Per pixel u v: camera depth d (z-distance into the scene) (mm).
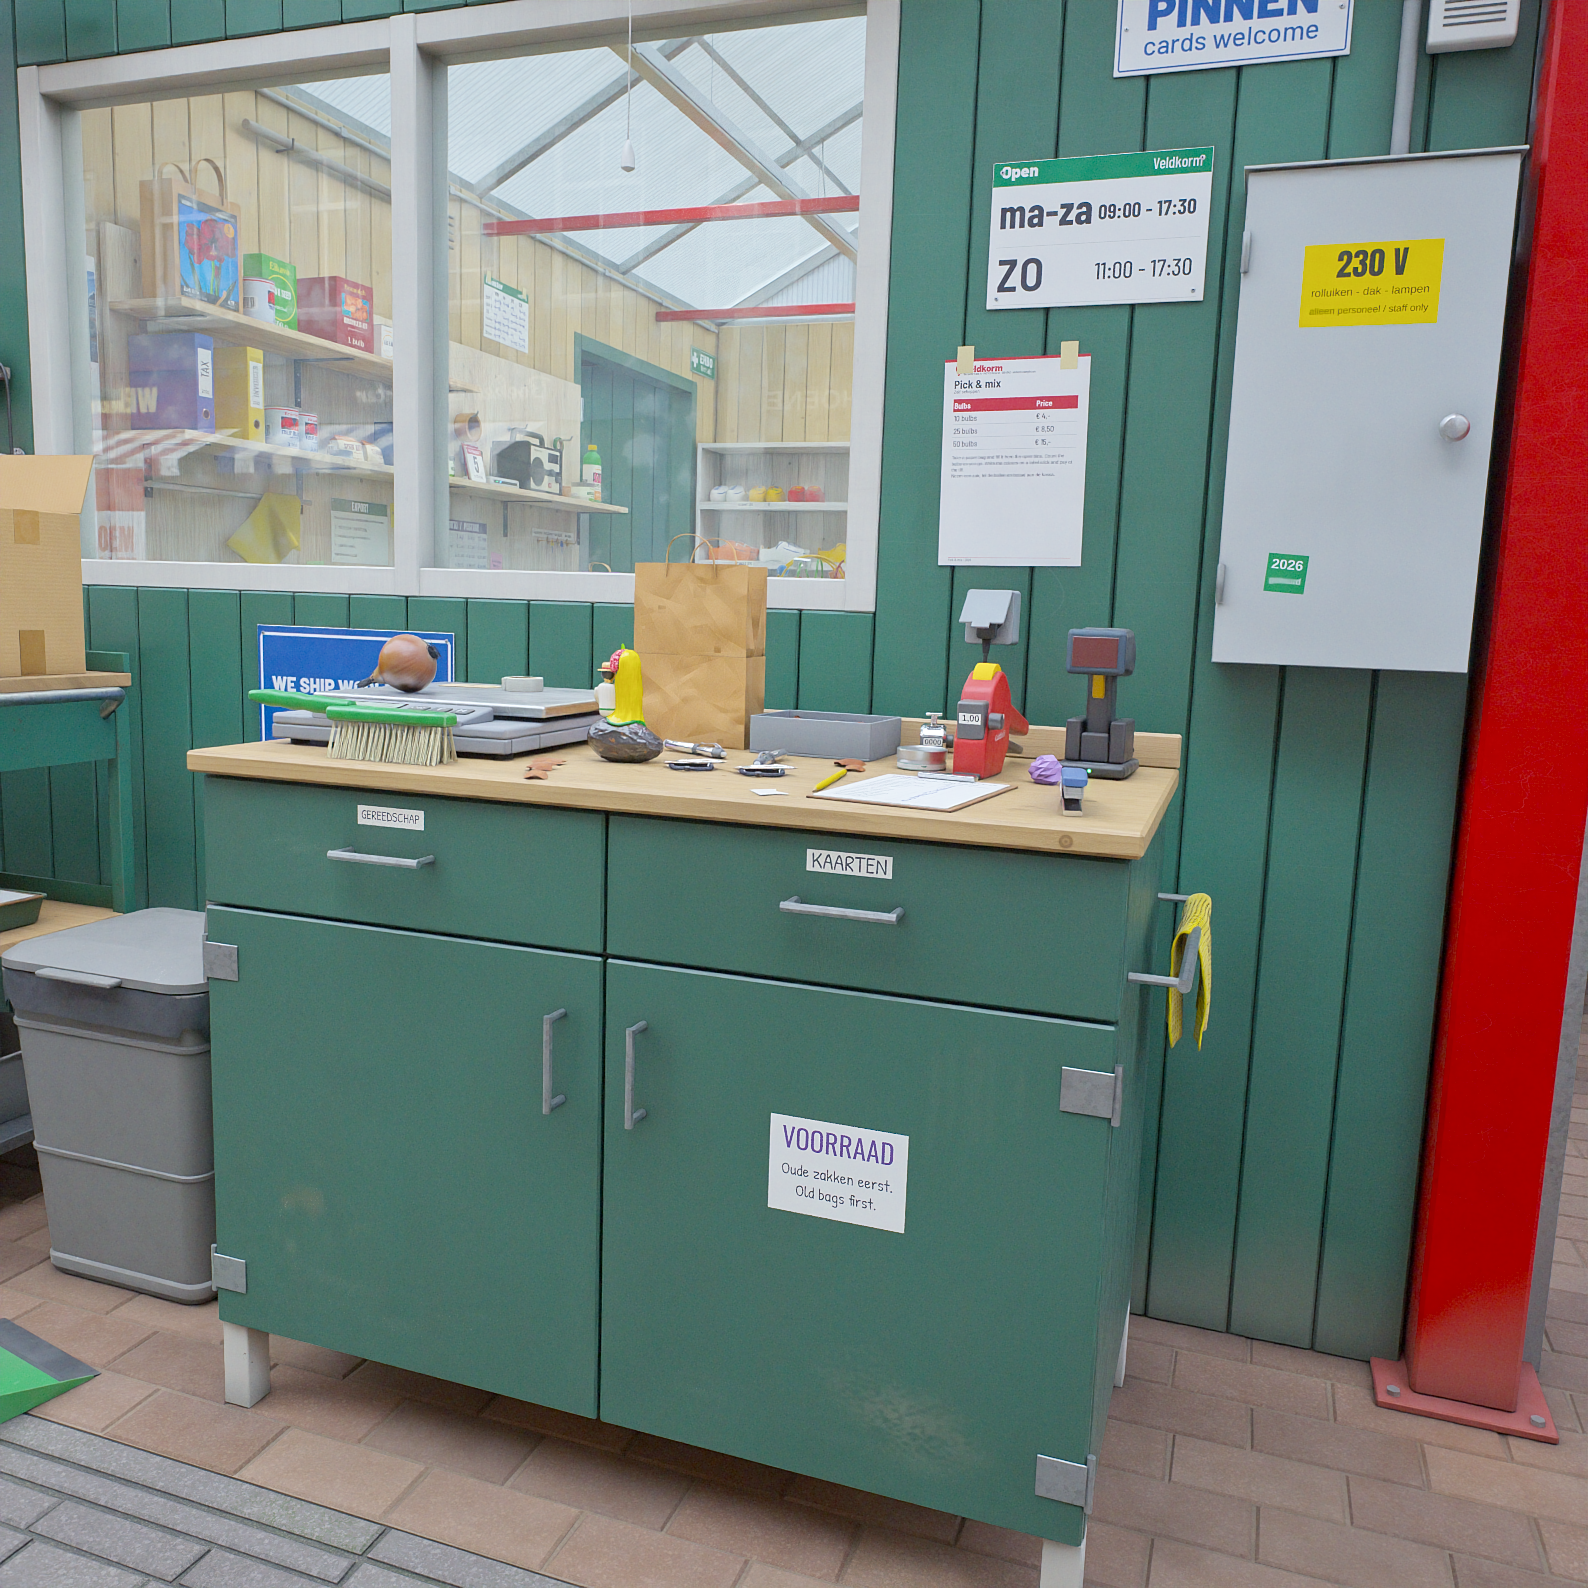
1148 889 1514
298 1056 1589
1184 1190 1948
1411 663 1672
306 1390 1742
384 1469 1592
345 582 2326
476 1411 1710
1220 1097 1914
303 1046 1584
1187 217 1785
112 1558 1434
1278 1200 1905
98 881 2605
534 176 4671
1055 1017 1275
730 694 1776
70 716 2210
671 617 1784
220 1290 1677
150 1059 1868
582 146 4622
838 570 2814
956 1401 1351
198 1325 1887
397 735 1561
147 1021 1841
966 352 1907
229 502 3517
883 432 1969
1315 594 1700
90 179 3061
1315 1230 1892
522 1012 1473
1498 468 1704
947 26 1865
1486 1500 1601
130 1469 1576
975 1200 1318
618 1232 1465
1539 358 1603
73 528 2215
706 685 1781
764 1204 1399
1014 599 1821
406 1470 1591
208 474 3440
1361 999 1833
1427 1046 1811
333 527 3913
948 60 1870
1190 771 1874
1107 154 1813
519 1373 1534
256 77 2311
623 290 5567
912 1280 1352
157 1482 1555
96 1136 1934
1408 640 1670
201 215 3146
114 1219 1953
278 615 2379
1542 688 1644
